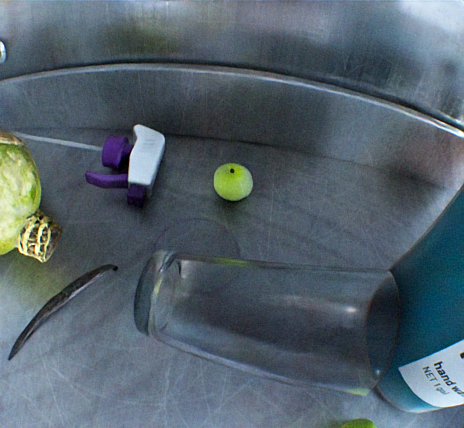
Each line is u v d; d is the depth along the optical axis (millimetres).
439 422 139
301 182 301
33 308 196
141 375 177
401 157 304
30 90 296
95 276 218
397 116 262
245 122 312
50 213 259
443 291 114
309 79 279
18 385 150
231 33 251
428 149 283
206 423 158
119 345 189
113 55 281
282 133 315
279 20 231
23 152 200
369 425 132
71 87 293
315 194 292
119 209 267
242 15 233
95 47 271
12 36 243
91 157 311
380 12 195
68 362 174
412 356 132
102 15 237
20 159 191
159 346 193
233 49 266
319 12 215
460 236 109
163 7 231
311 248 252
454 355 96
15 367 159
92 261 231
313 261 244
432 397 115
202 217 267
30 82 285
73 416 146
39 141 331
